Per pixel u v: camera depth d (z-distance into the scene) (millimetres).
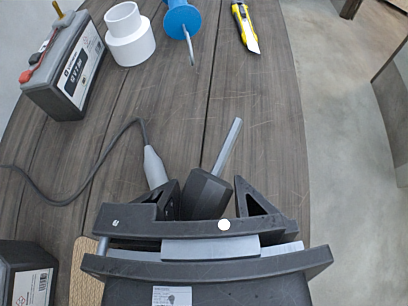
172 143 241
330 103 1306
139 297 53
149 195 104
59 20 204
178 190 127
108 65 301
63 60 198
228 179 223
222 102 266
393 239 875
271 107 264
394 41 1796
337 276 828
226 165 230
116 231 71
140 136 245
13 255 115
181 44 317
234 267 59
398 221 921
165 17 272
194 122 254
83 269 57
